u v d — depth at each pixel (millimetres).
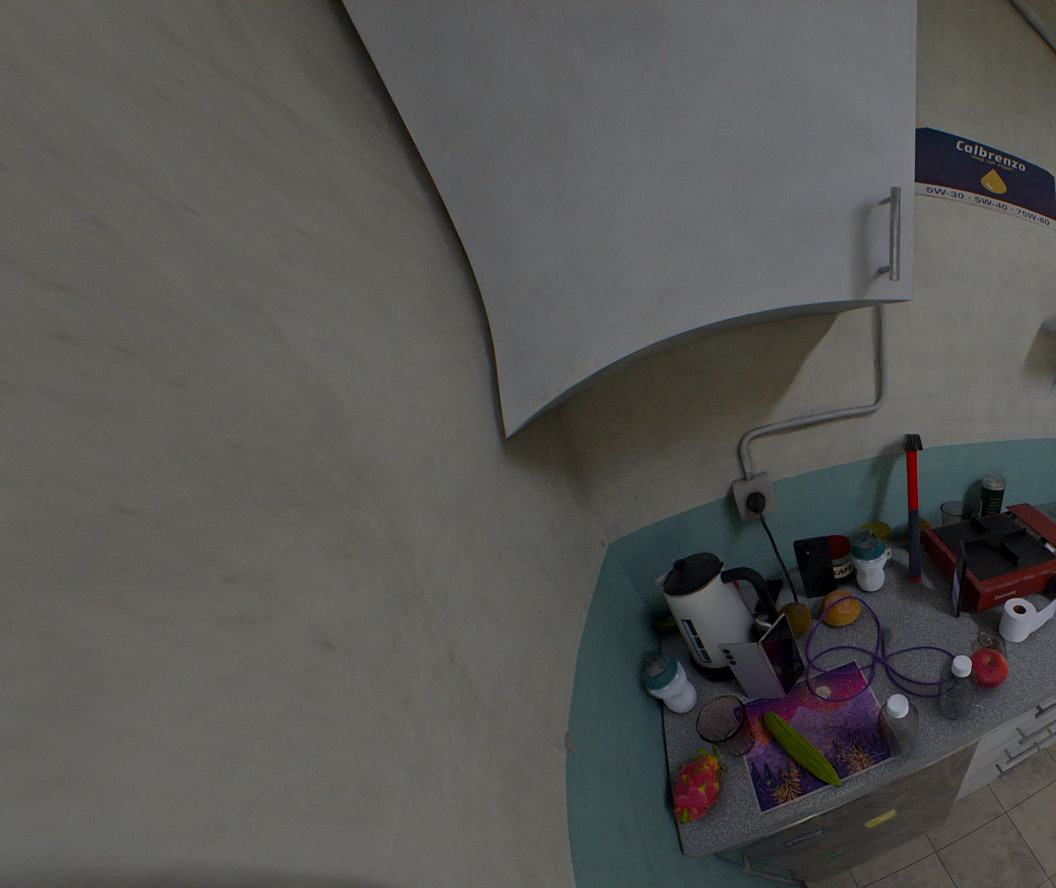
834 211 168
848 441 716
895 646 732
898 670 693
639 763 475
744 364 491
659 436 505
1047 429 920
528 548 283
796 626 679
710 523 695
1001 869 1200
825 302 284
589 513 499
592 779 329
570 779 281
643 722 547
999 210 321
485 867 72
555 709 298
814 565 755
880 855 1197
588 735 358
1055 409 874
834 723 615
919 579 853
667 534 655
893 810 755
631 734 485
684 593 522
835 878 1176
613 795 363
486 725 155
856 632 755
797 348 513
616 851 308
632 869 320
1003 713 633
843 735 601
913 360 628
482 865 69
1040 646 735
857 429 704
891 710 484
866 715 627
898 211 173
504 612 221
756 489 652
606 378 351
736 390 522
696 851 460
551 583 343
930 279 482
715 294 215
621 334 185
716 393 506
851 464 762
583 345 157
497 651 200
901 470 833
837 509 833
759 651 536
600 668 449
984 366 698
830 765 542
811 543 710
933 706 643
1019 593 789
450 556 101
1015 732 915
